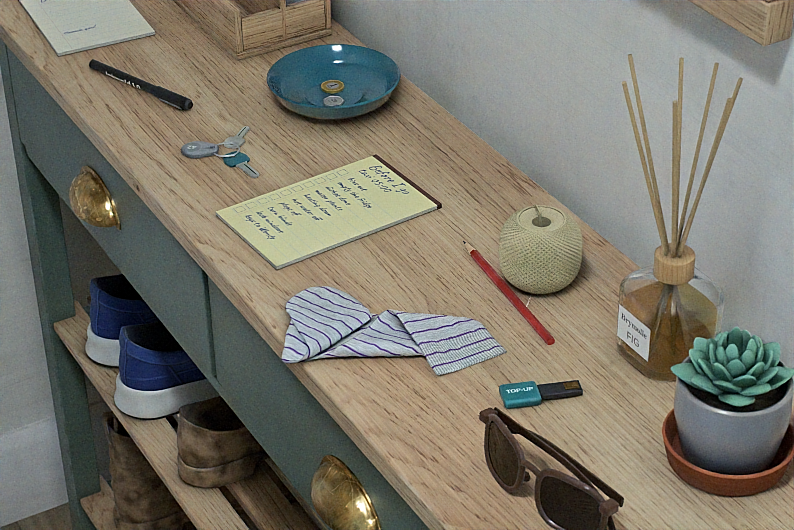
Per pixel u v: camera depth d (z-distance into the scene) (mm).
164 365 1983
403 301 1485
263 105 1762
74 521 2366
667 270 1362
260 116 1744
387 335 1435
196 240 1566
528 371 1405
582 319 1461
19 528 2472
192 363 2000
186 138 1711
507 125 1706
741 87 1369
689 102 1435
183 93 1784
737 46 1358
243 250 1552
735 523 1259
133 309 2060
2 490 2446
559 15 1567
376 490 1379
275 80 1760
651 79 1472
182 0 1926
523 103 1667
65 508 2505
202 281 1601
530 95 1651
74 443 2276
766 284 1416
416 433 1345
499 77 1692
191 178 1651
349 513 1398
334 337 1428
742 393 1250
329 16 1870
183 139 1710
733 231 1434
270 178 1649
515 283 1481
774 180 1367
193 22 1913
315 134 1714
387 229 1575
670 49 1436
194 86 1796
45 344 2210
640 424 1350
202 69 1825
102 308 2059
